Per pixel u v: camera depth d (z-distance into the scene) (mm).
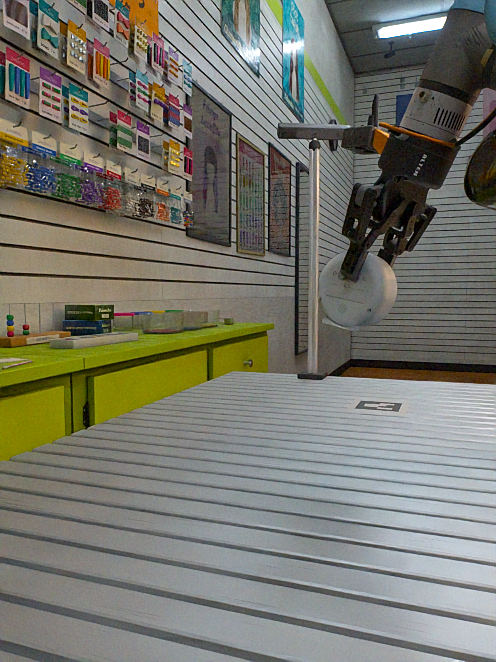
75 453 672
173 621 328
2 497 528
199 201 2523
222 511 493
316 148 1222
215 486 563
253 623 326
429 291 6460
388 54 5740
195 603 358
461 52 522
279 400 1002
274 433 767
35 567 401
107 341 1294
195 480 575
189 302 2461
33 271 1521
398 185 577
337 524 465
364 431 779
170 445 711
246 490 551
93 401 1095
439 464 635
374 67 6408
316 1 4640
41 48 1387
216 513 489
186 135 2157
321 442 722
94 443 717
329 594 366
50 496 539
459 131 559
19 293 1473
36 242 1529
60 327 1635
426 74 548
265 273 3541
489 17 398
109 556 409
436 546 425
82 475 591
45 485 560
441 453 671
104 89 1814
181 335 1568
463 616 338
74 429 1066
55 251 1624
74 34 1499
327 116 5179
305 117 4381
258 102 3288
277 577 380
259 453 671
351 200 576
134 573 384
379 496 529
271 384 1177
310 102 4527
